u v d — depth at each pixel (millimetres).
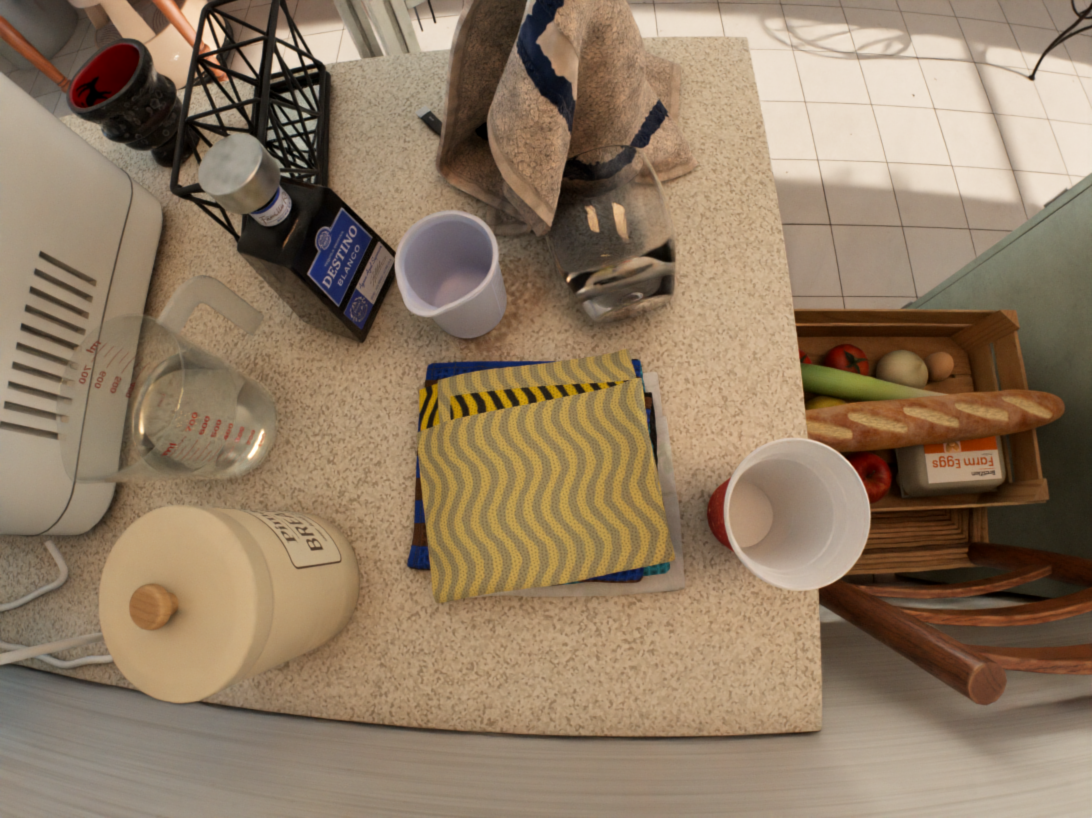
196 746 309
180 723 342
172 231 479
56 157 343
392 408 419
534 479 368
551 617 374
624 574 349
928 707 371
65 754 267
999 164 1328
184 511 272
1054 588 673
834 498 296
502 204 438
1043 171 1312
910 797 244
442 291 431
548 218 346
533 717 360
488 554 354
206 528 269
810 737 341
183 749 302
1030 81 1383
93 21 1442
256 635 258
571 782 294
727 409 396
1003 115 1362
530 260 437
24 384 327
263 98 363
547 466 369
